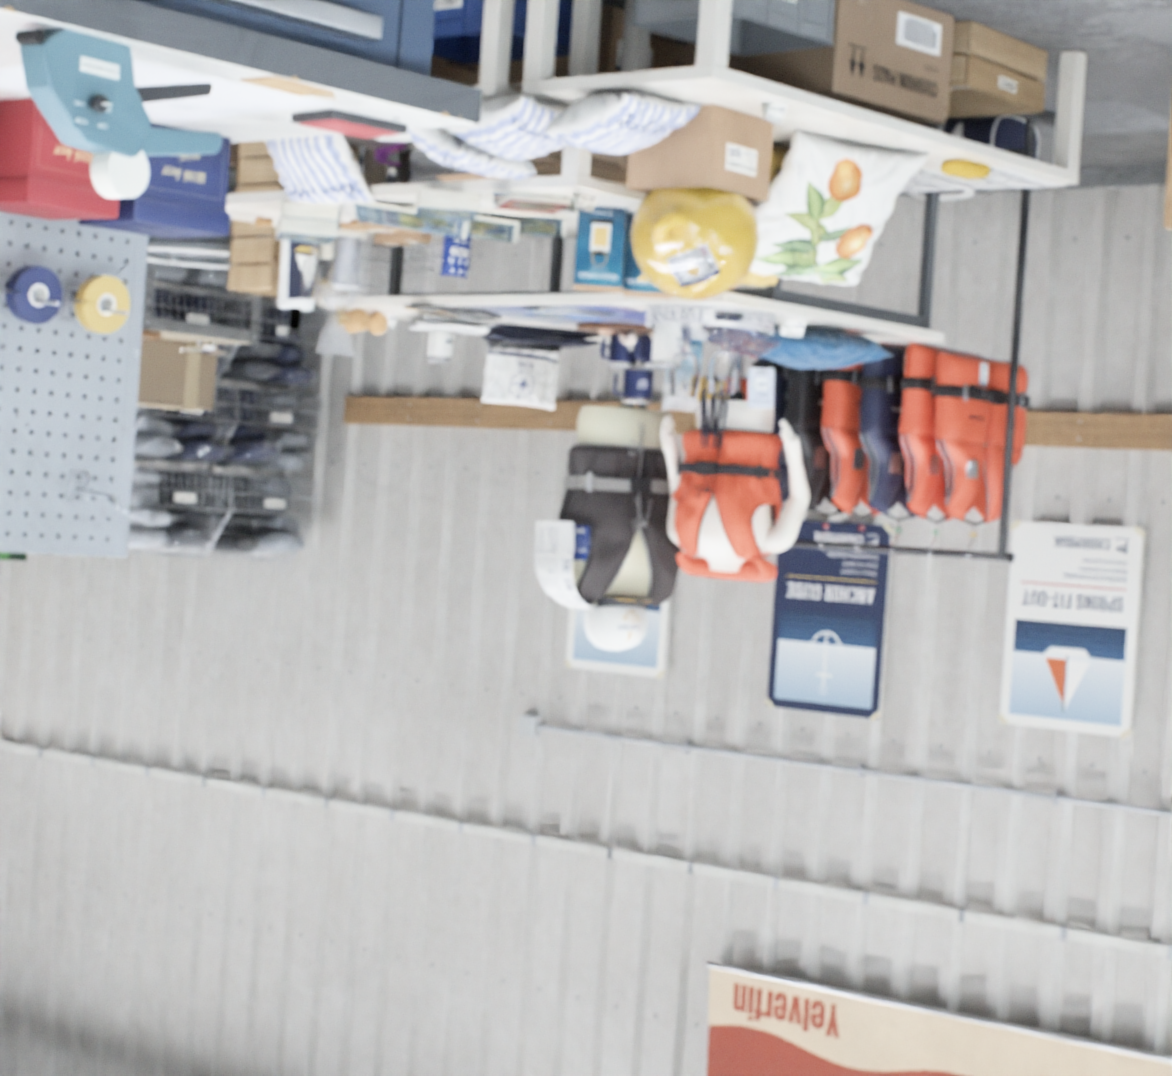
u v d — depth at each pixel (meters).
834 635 9.120
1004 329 8.755
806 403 7.677
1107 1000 8.352
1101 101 7.297
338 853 10.798
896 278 9.020
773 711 9.287
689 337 6.781
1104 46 6.518
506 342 7.643
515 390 7.887
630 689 9.781
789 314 6.657
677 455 7.423
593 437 7.505
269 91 2.685
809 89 5.992
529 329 7.619
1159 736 8.297
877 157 6.163
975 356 7.463
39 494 3.062
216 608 11.348
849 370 7.597
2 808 12.353
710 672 9.528
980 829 8.725
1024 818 8.614
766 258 6.224
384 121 2.825
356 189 6.423
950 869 8.758
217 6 2.578
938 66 6.233
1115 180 8.460
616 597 7.466
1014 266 8.741
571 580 7.442
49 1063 11.997
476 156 5.886
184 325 8.901
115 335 3.137
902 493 7.688
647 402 7.365
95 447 3.123
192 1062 11.351
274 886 11.051
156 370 9.206
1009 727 8.631
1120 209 8.481
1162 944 8.208
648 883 9.656
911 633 8.948
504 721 10.177
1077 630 8.473
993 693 8.717
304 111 2.806
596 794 9.869
